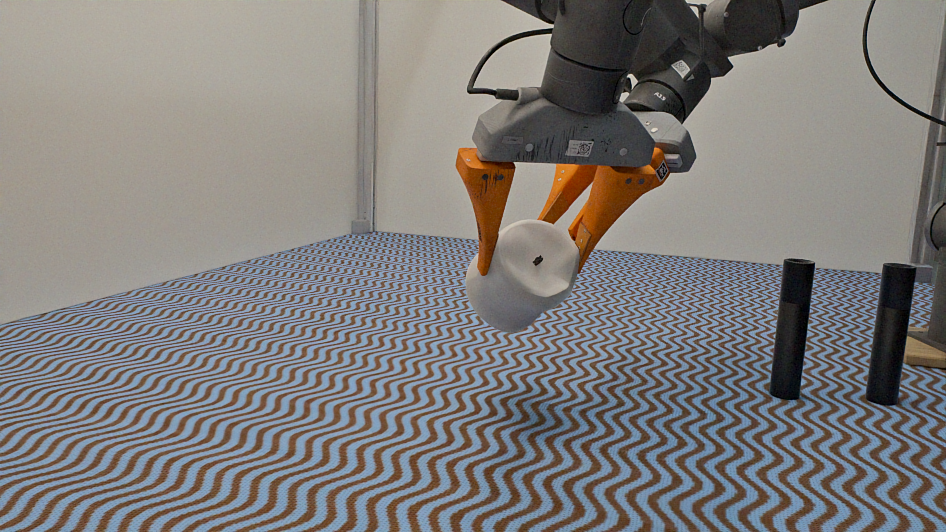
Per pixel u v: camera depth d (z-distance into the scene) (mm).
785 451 535
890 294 621
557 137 493
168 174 998
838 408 625
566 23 458
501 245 551
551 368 703
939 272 786
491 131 482
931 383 699
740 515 442
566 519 431
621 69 473
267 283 1024
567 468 496
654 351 769
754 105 1294
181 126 1014
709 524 431
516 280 546
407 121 1500
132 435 523
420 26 1460
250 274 1080
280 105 1234
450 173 1489
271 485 458
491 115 494
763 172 1307
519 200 1453
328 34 1361
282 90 1236
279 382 639
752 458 521
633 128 507
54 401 579
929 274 1198
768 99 1286
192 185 1045
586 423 573
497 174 499
